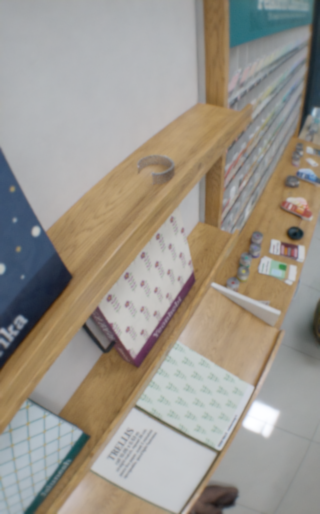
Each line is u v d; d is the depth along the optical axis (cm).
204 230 103.3
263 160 151.9
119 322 62.5
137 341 70.8
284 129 181.6
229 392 109.1
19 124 32.5
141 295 66.9
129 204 47.3
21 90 30.0
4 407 27.4
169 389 105.6
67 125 39.9
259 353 121.9
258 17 67.7
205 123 63.2
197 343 118.9
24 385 29.8
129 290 62.5
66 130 40.2
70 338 35.4
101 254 41.4
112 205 47.5
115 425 64.0
